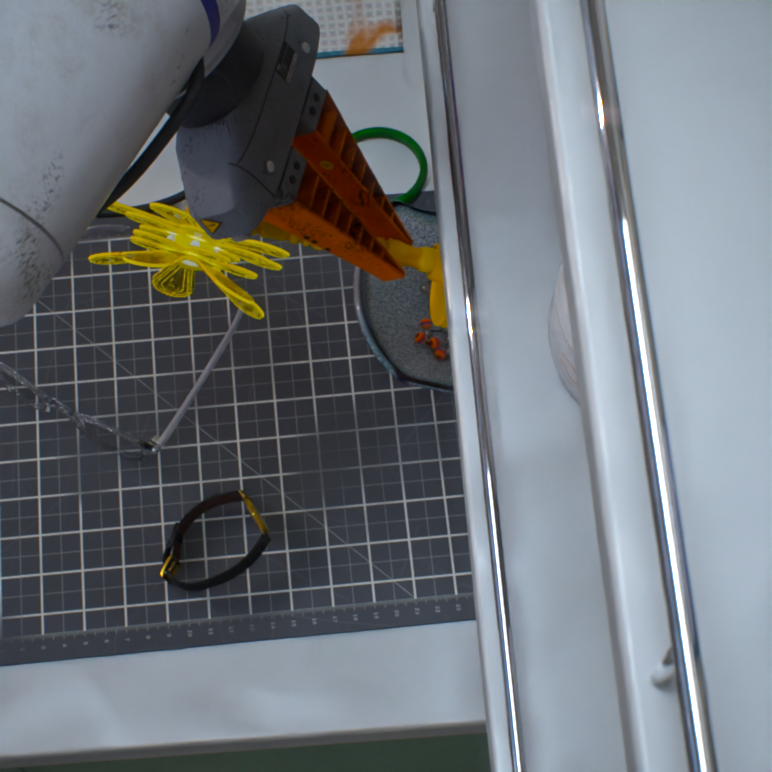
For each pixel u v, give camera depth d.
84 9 0.570
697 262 0.398
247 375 1.095
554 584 0.729
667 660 0.341
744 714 0.357
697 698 0.325
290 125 0.836
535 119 0.818
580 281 0.396
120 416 1.083
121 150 0.593
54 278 1.119
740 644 0.363
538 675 0.714
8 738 1.007
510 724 0.674
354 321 1.110
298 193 0.865
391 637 1.033
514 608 0.725
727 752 0.354
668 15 0.424
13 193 0.555
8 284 0.564
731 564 0.370
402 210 1.081
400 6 1.209
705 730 0.323
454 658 1.029
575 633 0.721
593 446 0.382
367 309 1.054
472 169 0.807
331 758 1.147
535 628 0.722
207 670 1.024
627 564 0.369
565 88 0.416
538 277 0.785
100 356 1.098
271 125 0.824
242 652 1.029
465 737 1.113
